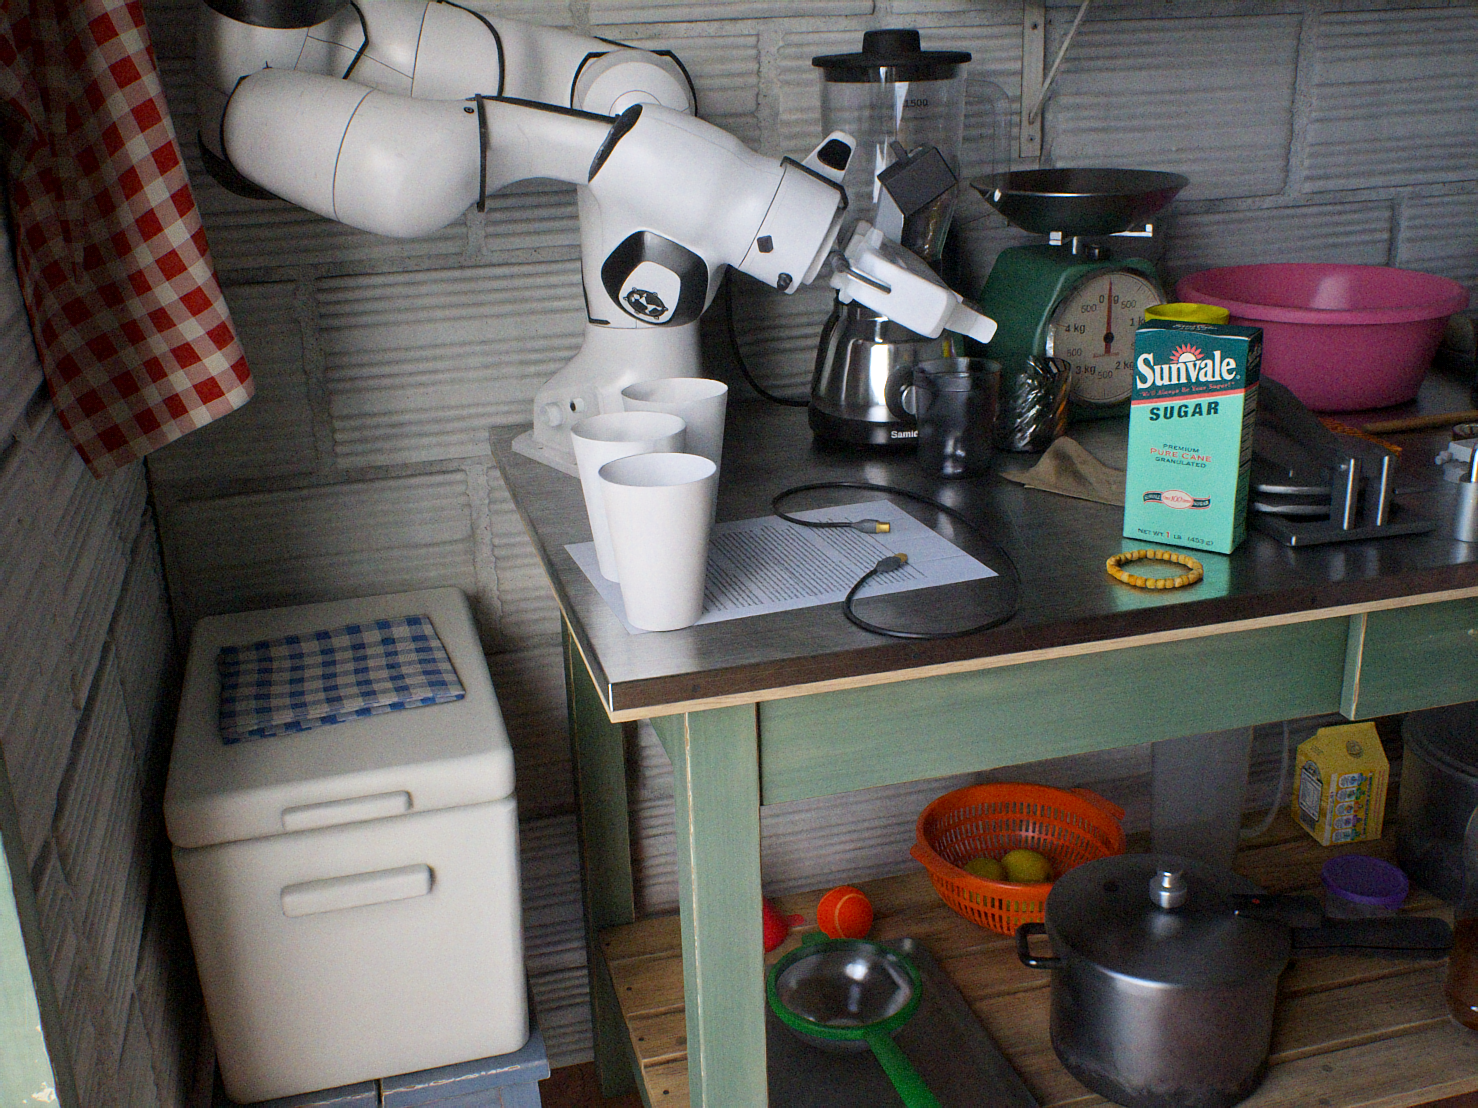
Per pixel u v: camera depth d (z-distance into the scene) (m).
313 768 1.250
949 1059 1.562
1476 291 1.940
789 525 1.315
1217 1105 1.471
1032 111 1.695
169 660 1.581
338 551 1.660
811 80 1.633
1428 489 1.240
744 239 1.132
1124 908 1.509
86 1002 0.976
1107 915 1.501
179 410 1.123
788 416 1.659
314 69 1.271
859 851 1.970
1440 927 1.488
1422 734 1.821
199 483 1.602
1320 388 1.583
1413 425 1.526
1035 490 1.386
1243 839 1.950
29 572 0.964
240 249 1.535
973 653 1.089
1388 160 1.848
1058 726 1.187
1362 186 1.847
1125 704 1.198
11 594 0.909
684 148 1.113
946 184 1.126
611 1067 1.881
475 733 1.300
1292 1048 1.565
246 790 1.219
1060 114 1.718
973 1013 1.635
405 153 1.183
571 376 1.492
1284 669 1.228
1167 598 1.132
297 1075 1.314
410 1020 1.325
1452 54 1.823
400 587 1.692
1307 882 1.853
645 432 1.221
